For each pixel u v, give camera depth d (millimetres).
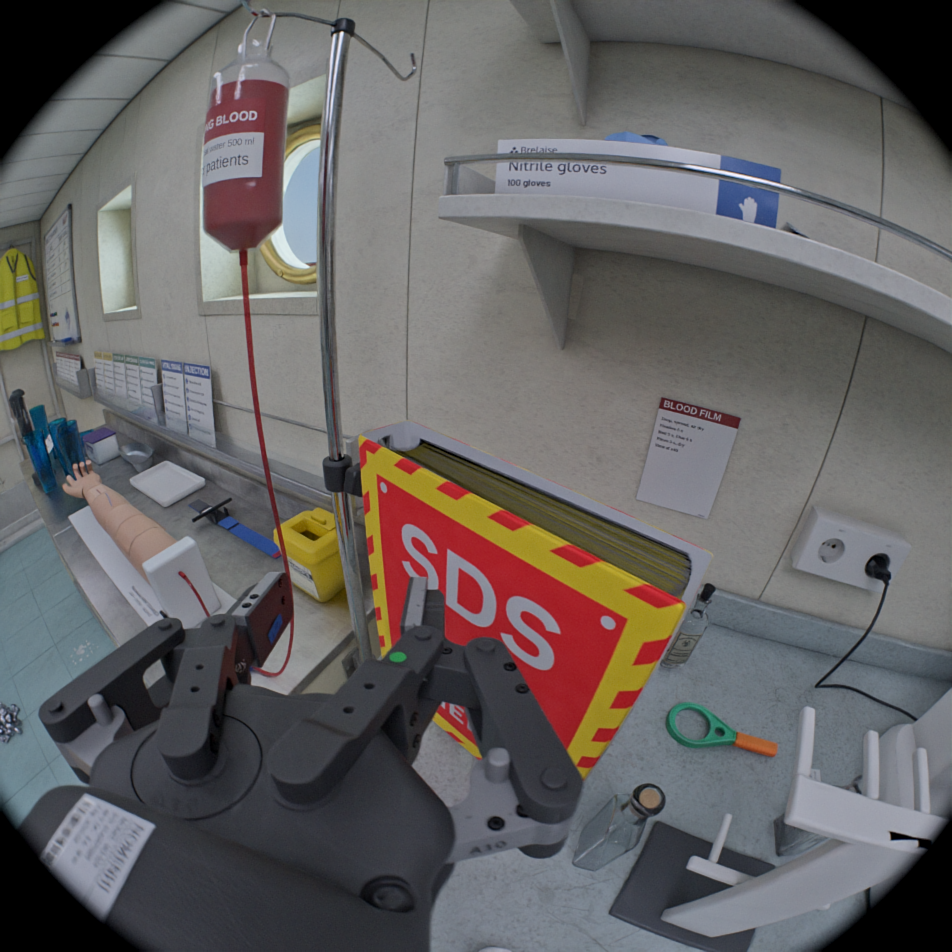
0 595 1261
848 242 295
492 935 214
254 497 964
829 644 472
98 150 791
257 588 138
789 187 178
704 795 326
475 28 343
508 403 578
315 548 650
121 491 969
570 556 207
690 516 525
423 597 141
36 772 672
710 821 297
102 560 693
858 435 375
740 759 357
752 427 441
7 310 1315
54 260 1271
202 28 432
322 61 431
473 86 391
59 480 982
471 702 111
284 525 697
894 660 419
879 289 173
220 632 108
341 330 652
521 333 526
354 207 542
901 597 402
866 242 283
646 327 453
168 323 897
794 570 479
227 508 953
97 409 1504
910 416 328
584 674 227
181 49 485
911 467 347
